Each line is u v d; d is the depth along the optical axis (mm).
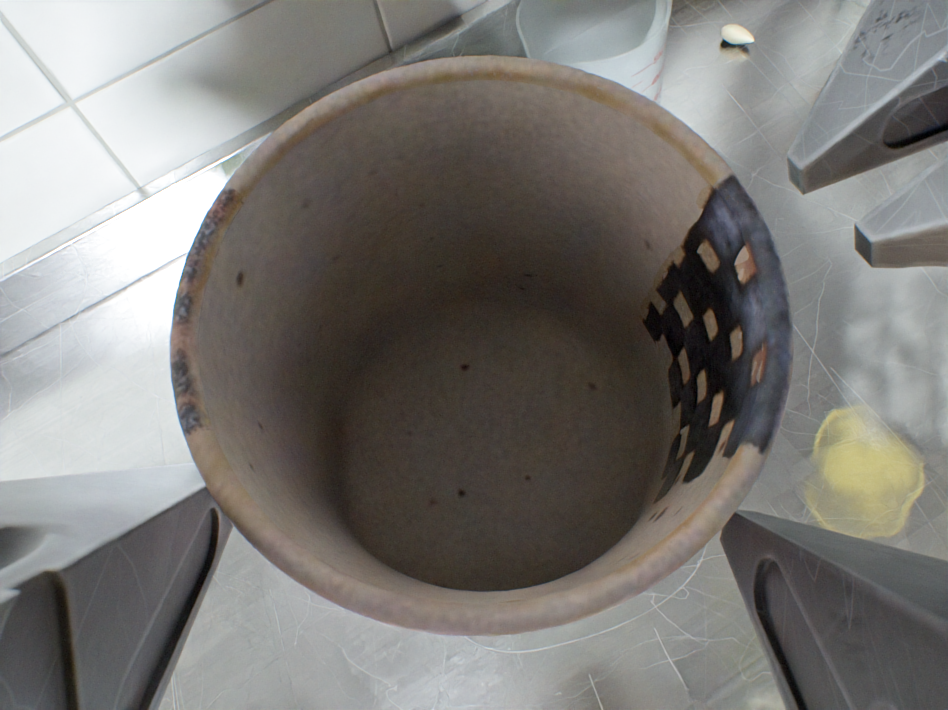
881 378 442
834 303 469
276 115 543
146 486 81
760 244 85
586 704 386
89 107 478
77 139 488
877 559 82
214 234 88
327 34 525
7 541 59
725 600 399
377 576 87
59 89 462
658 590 407
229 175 544
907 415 429
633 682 388
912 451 420
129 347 542
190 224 557
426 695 401
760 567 94
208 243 88
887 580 73
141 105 494
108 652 62
